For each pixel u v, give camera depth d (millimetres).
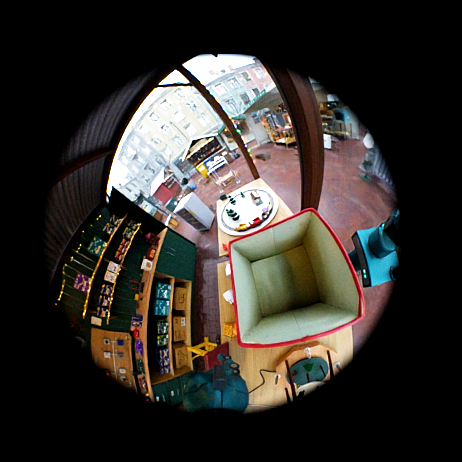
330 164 1071
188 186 5122
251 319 211
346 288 83
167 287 1265
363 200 477
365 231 171
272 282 347
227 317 394
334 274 132
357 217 547
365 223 432
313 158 134
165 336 789
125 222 1264
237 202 964
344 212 721
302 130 97
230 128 573
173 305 1280
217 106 390
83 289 328
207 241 2136
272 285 342
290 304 273
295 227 240
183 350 828
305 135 101
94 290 501
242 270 294
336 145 1003
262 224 665
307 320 130
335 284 125
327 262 163
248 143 5747
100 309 407
